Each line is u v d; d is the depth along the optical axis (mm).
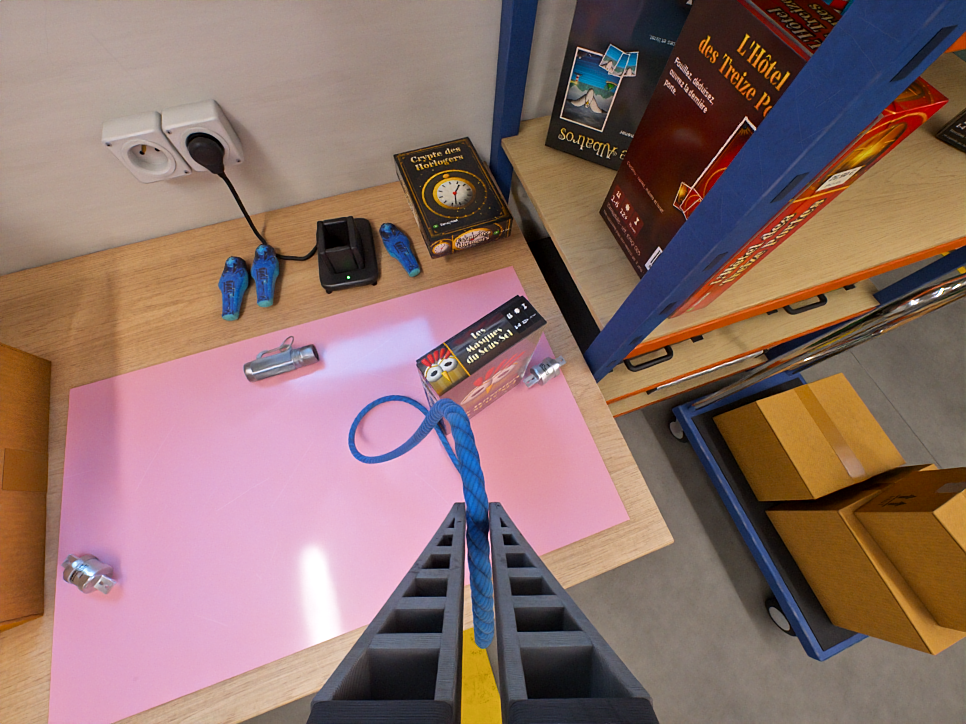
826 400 1025
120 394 499
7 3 343
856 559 867
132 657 387
